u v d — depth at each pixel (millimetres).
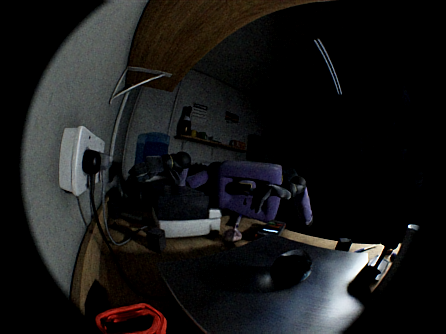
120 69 198
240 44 1023
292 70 1282
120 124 568
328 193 3148
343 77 851
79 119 94
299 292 90
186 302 84
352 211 1571
